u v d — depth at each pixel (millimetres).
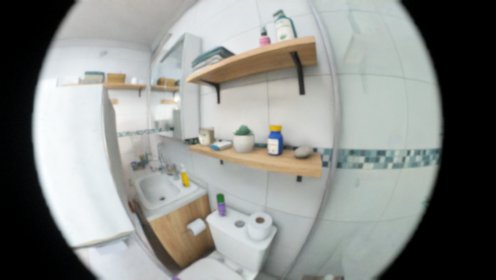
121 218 237
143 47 1352
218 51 414
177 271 481
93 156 201
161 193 819
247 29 487
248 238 409
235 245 433
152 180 874
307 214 392
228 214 587
